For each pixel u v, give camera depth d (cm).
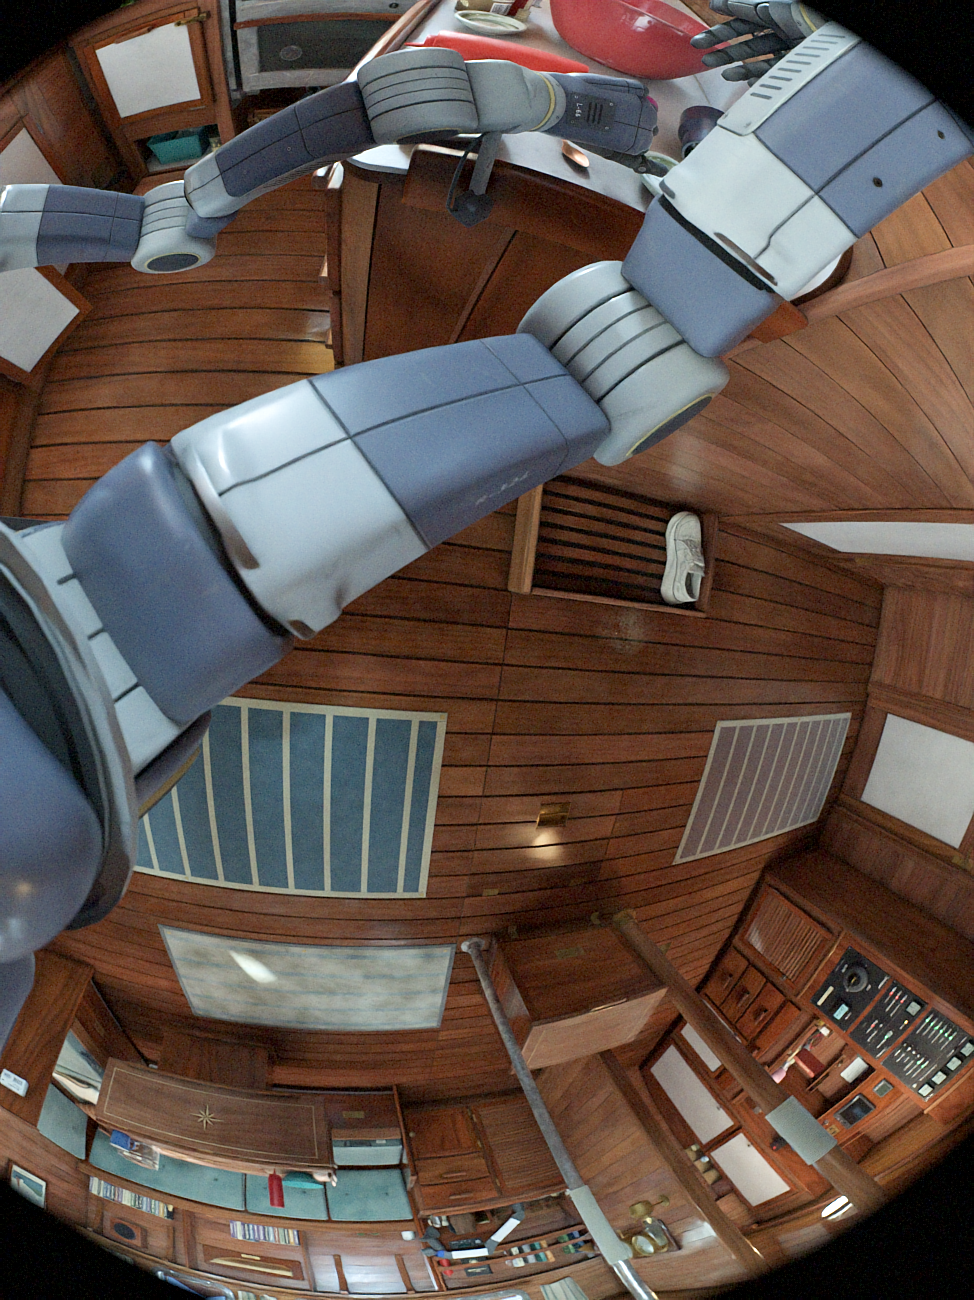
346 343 57.3
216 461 10.9
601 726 139.7
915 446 40.9
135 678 11.0
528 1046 101.6
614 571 128.1
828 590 161.4
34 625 7.0
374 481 12.7
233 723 112.8
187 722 12.3
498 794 135.0
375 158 20.5
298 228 92.3
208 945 120.0
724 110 22.5
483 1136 135.6
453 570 120.9
